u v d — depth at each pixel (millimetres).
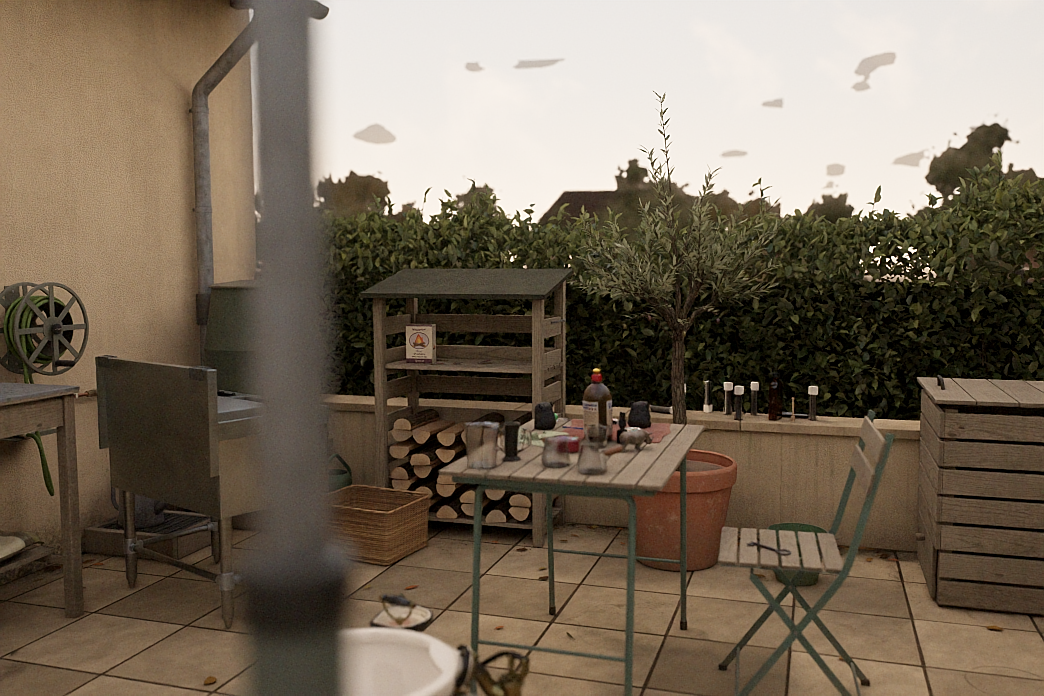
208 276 4739
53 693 2760
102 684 2817
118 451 3557
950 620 3302
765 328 4633
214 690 2779
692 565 3817
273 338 504
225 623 3235
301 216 502
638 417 3075
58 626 3268
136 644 3113
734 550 2614
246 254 5207
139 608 3439
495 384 4559
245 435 3201
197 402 3184
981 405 3304
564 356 4446
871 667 2920
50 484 3594
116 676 2876
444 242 5244
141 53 4371
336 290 5369
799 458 4191
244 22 498
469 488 4695
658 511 3782
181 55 4643
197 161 4681
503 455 2673
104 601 3511
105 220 4177
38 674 2887
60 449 3291
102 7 4129
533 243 4969
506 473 2445
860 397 4446
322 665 519
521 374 5091
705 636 3164
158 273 4519
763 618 2859
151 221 4463
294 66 494
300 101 498
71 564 3320
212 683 2824
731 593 3574
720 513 3826
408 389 4642
